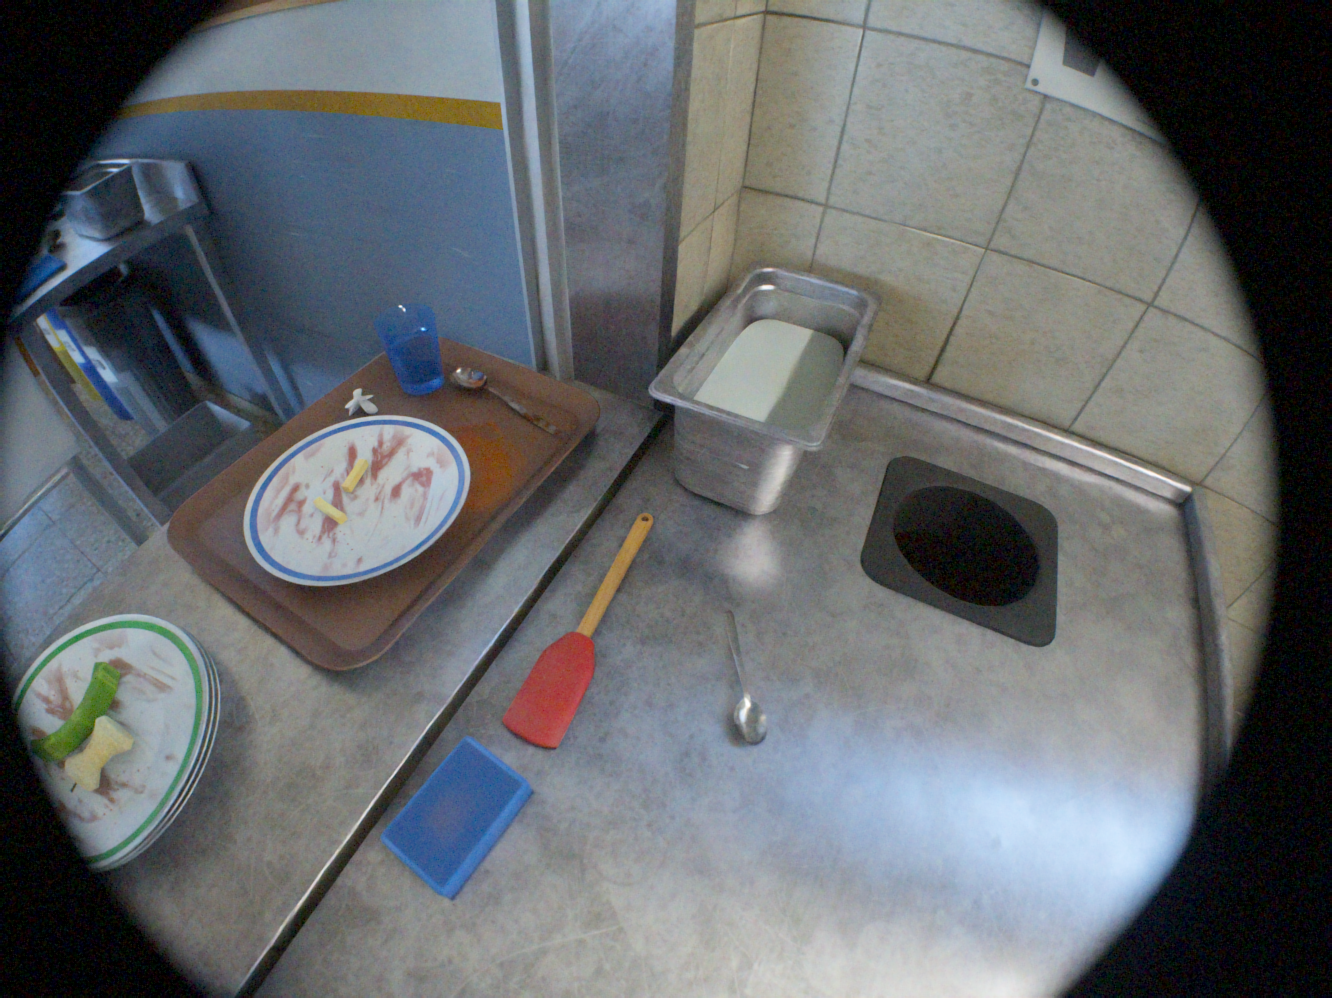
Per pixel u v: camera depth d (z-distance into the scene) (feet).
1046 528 2.065
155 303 6.146
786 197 2.319
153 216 3.967
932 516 2.364
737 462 1.898
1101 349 2.081
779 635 1.780
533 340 2.362
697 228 2.085
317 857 1.268
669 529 2.051
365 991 1.145
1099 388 2.184
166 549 1.851
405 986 1.160
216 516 1.925
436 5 2.354
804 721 1.601
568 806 1.445
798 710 1.622
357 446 2.112
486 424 2.256
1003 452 2.357
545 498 2.035
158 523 4.853
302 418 2.198
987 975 1.162
